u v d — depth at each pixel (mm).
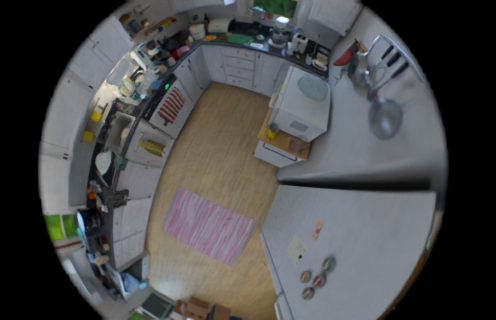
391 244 122
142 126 938
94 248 495
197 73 1295
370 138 313
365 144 341
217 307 1340
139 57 595
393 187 279
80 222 405
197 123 1764
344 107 545
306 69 927
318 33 662
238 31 942
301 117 641
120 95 738
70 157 301
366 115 344
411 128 103
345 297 150
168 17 513
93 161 734
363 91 356
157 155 1293
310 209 687
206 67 1375
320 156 725
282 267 630
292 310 293
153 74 806
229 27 871
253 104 1784
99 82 346
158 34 664
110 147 806
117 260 771
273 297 1462
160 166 1520
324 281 281
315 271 371
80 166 539
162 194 1667
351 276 195
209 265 1554
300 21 600
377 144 271
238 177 1682
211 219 1623
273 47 894
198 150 1723
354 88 438
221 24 827
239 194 1660
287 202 1106
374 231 213
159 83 849
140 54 575
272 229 1156
